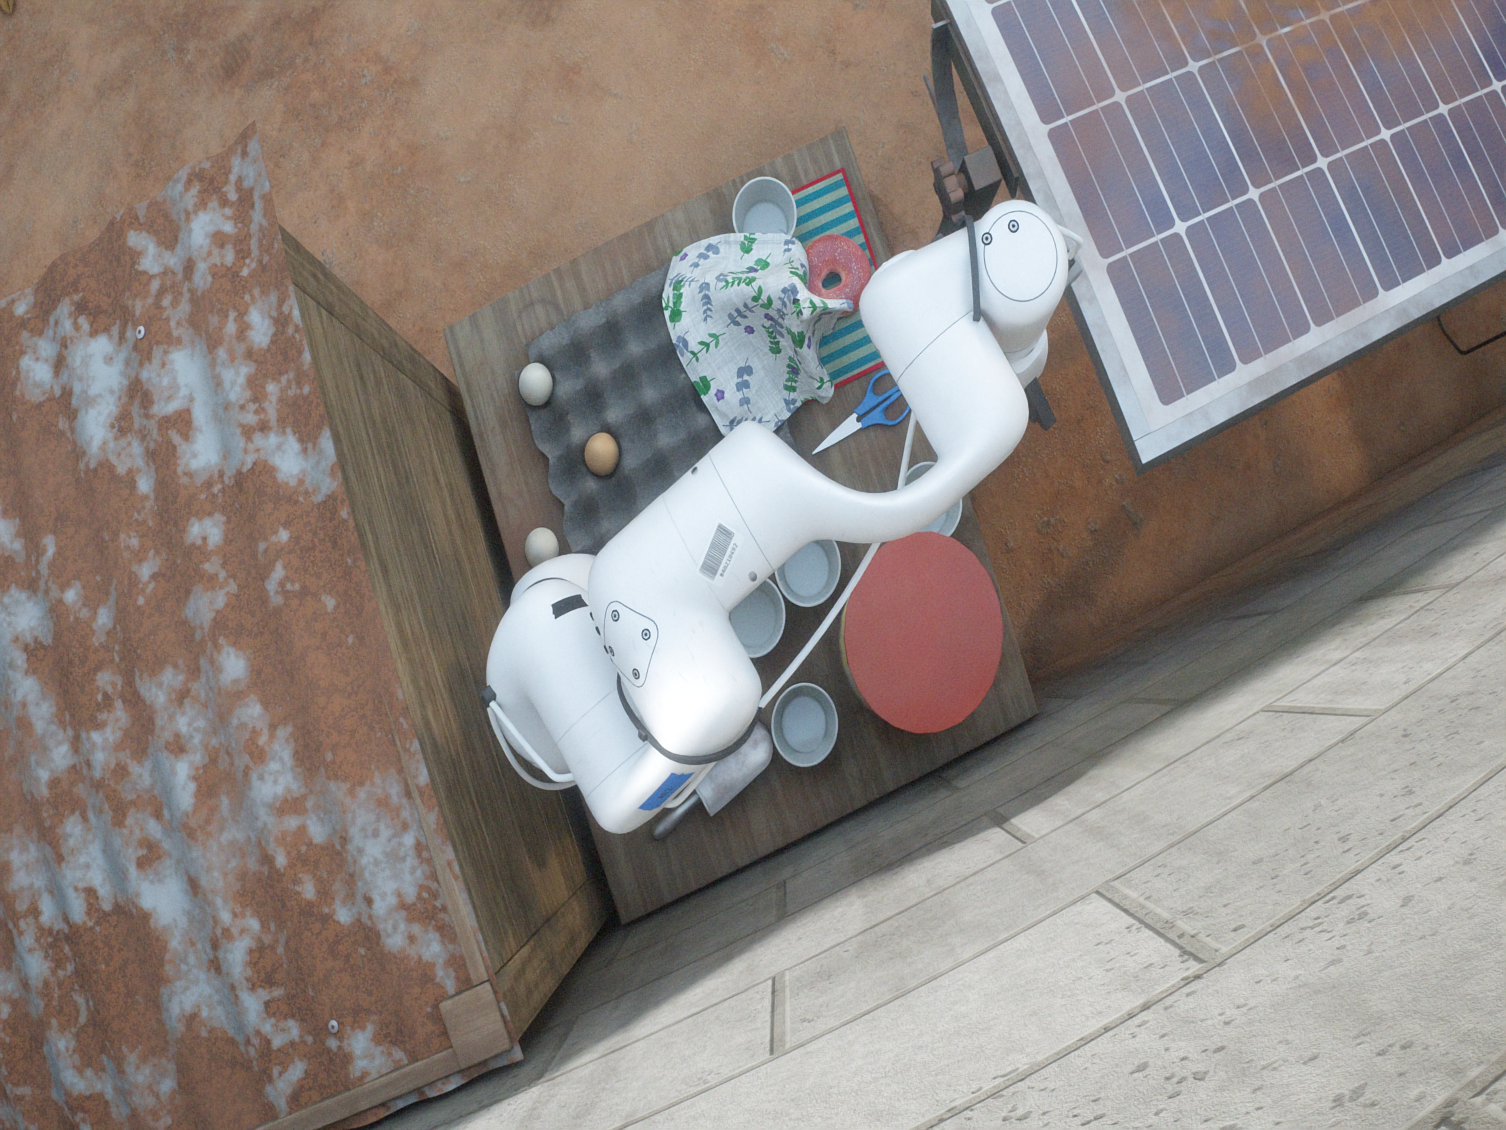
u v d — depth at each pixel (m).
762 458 0.883
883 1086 0.574
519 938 1.139
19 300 1.018
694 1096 0.704
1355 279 1.315
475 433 1.586
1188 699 1.144
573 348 1.577
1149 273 1.334
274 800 1.007
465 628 1.324
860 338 1.590
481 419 1.587
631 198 2.242
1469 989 0.348
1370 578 1.211
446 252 2.237
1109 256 1.342
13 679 1.002
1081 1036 0.509
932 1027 0.625
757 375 1.552
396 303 2.232
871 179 2.244
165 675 1.010
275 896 1.008
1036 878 0.812
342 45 2.261
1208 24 1.397
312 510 1.025
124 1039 0.997
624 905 1.555
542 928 1.239
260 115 2.254
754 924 1.168
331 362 1.094
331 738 1.006
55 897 1.009
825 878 1.227
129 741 1.016
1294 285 1.319
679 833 1.560
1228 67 1.383
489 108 2.252
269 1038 1.001
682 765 0.905
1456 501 1.364
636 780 0.935
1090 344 1.335
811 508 0.885
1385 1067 0.339
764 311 1.486
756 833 1.560
